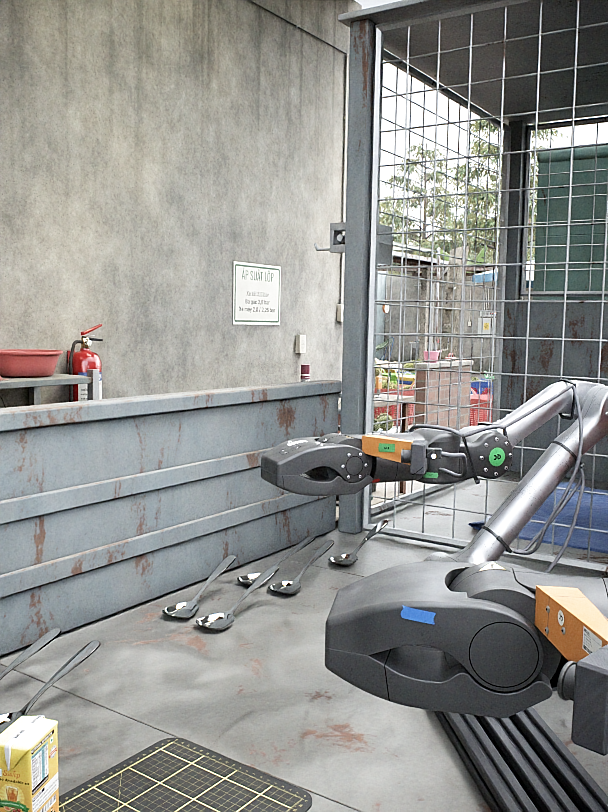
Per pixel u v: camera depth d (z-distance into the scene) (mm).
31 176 3435
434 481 1076
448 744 968
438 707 443
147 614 1380
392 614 445
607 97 2397
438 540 1827
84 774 887
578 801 814
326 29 5215
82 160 3655
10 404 3431
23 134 3386
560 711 1056
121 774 883
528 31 1876
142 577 1417
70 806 822
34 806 754
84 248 3702
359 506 1942
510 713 437
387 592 467
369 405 1906
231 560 1499
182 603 1406
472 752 895
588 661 324
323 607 1432
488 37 1923
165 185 4106
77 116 3613
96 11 3656
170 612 1382
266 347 4921
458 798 856
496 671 436
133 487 1377
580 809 818
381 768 913
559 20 1803
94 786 859
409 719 1029
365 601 464
